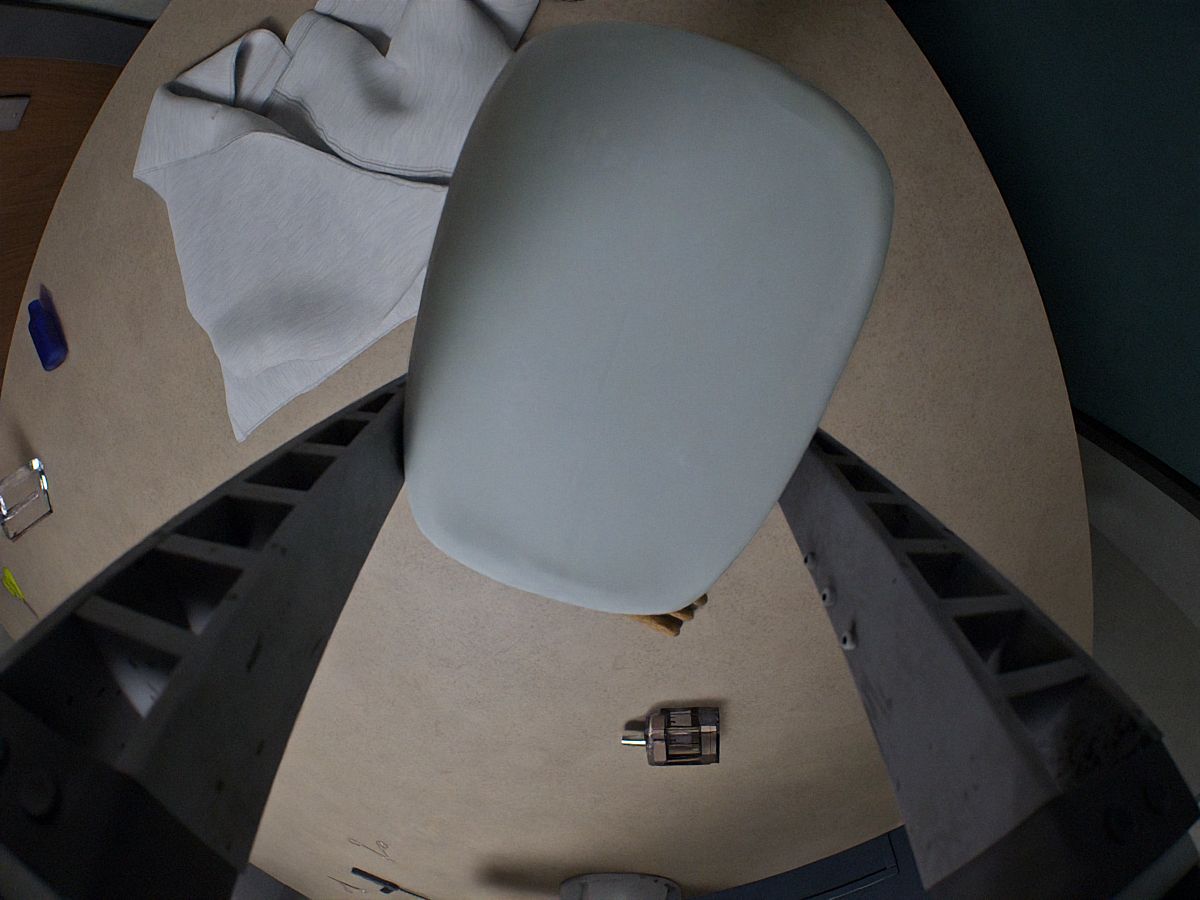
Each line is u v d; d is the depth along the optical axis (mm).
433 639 433
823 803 534
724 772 499
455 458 83
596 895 596
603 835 572
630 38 57
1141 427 646
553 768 505
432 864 668
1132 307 537
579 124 64
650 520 87
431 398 79
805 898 941
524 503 86
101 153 261
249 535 58
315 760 551
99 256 300
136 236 296
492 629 423
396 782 549
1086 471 926
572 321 75
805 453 89
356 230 278
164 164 249
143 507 403
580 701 455
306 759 554
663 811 538
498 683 451
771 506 85
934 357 316
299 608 51
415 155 245
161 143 239
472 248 70
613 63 59
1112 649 731
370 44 231
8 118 179
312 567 55
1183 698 504
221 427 361
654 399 79
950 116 249
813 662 427
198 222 272
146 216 289
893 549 61
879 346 316
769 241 69
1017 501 356
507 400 80
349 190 260
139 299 318
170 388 349
